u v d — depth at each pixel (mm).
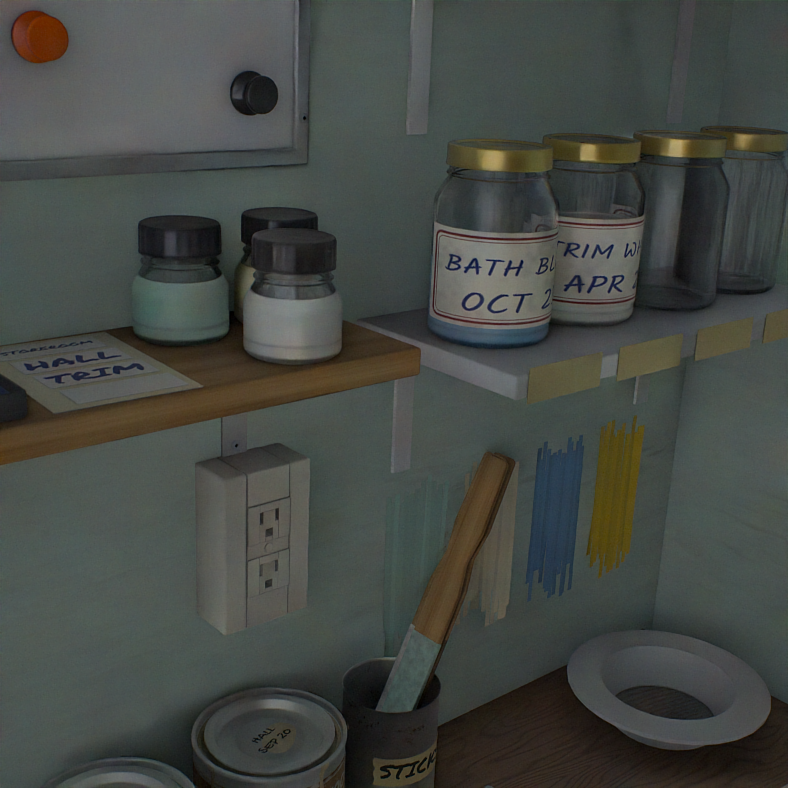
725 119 1040
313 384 642
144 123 667
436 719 876
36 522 705
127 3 641
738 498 1101
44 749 754
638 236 826
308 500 794
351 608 907
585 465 1058
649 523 1156
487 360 740
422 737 861
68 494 714
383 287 837
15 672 724
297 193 765
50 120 630
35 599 719
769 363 1049
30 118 623
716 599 1142
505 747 990
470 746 989
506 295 750
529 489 1014
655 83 975
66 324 682
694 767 975
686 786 951
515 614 1050
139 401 575
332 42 751
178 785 742
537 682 1089
